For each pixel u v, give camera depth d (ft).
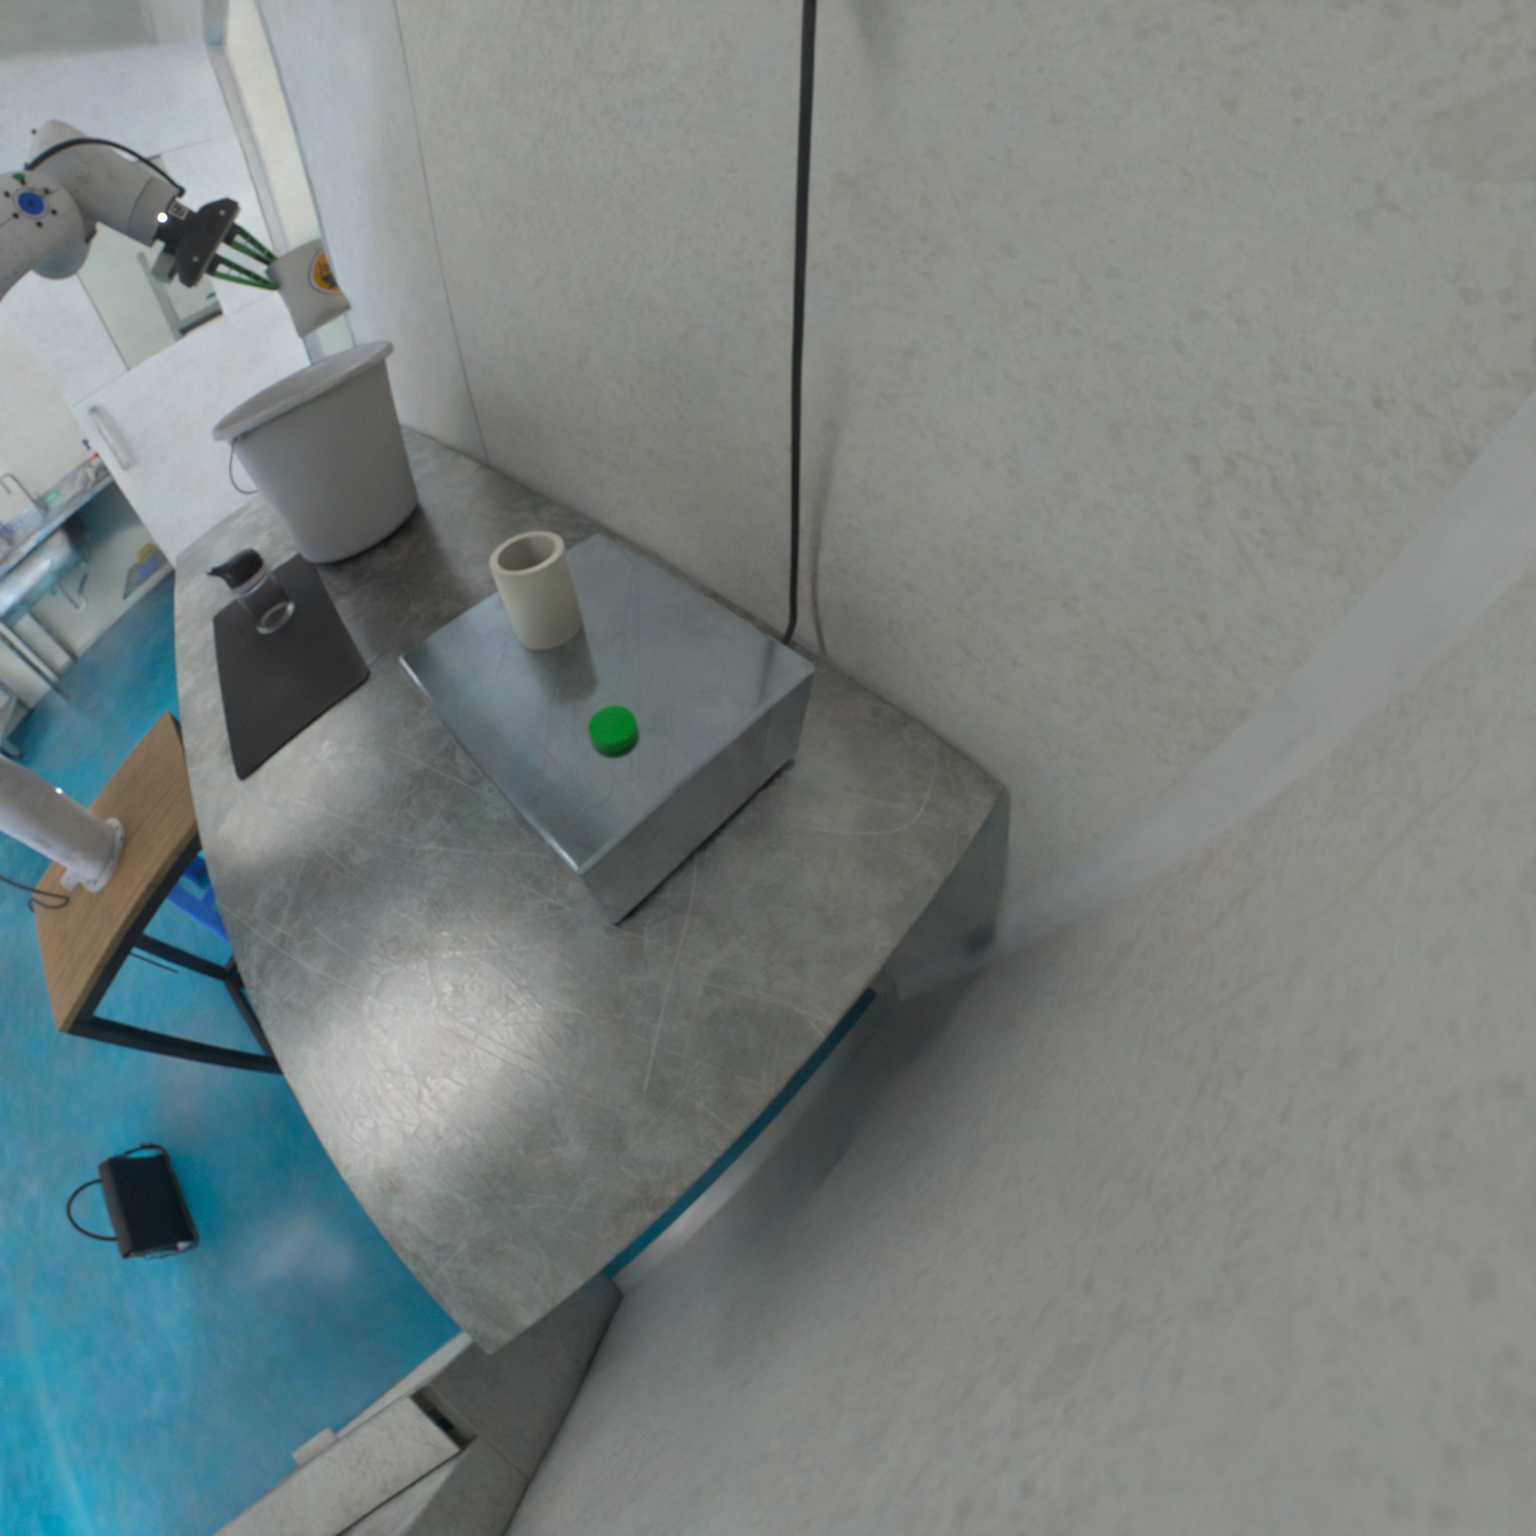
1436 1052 0.191
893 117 0.488
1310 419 0.432
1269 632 0.720
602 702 1.124
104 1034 1.159
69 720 4.409
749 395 1.263
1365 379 0.315
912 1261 0.806
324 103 0.901
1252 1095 0.420
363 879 1.263
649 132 0.724
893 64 0.391
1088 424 0.762
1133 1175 0.521
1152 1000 0.824
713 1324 1.169
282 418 1.326
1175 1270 0.316
